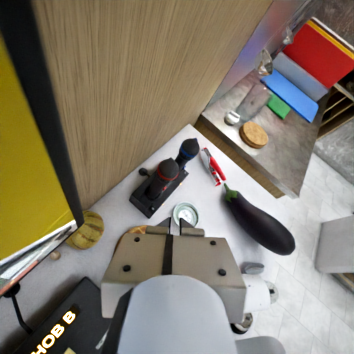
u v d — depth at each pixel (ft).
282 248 1.954
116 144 1.295
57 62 0.555
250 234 2.126
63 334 1.219
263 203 2.626
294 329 5.006
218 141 3.283
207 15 1.054
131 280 0.467
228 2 1.145
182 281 0.389
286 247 1.947
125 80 0.875
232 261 0.552
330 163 9.283
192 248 0.603
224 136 3.069
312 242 6.637
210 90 2.458
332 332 5.334
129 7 0.619
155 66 0.995
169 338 0.285
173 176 1.447
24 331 1.314
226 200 2.308
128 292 0.408
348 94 7.375
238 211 2.187
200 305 0.347
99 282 1.585
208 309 0.348
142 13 0.679
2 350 1.242
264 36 2.738
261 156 3.087
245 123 3.180
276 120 3.771
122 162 1.665
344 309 5.818
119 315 0.363
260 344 0.414
